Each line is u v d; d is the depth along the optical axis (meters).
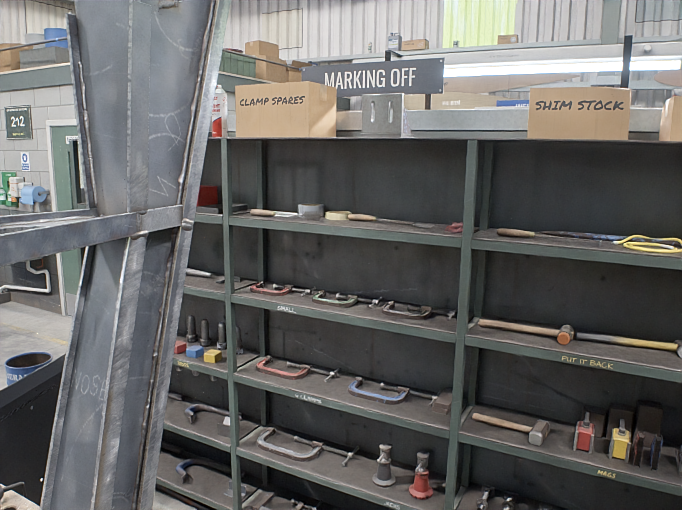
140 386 1.285
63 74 5.109
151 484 1.289
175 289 1.299
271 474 2.660
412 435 2.238
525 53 1.903
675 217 1.652
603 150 1.720
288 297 2.197
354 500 2.440
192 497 2.579
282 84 1.966
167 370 1.302
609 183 1.728
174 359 2.467
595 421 1.800
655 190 1.667
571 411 1.908
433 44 7.633
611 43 6.052
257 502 2.480
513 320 1.932
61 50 5.392
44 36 5.636
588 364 1.601
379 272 2.185
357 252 2.217
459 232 1.803
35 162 5.588
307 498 2.552
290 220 2.062
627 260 1.503
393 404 2.043
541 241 1.660
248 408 2.657
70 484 1.155
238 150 2.420
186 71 1.310
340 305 2.068
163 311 1.317
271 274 2.448
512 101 4.414
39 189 5.463
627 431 1.699
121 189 1.152
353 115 2.117
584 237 1.716
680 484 1.531
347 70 2.119
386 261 2.161
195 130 1.306
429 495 2.036
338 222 2.024
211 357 2.410
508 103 4.432
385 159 2.090
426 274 2.089
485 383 2.047
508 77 7.016
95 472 1.098
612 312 1.788
